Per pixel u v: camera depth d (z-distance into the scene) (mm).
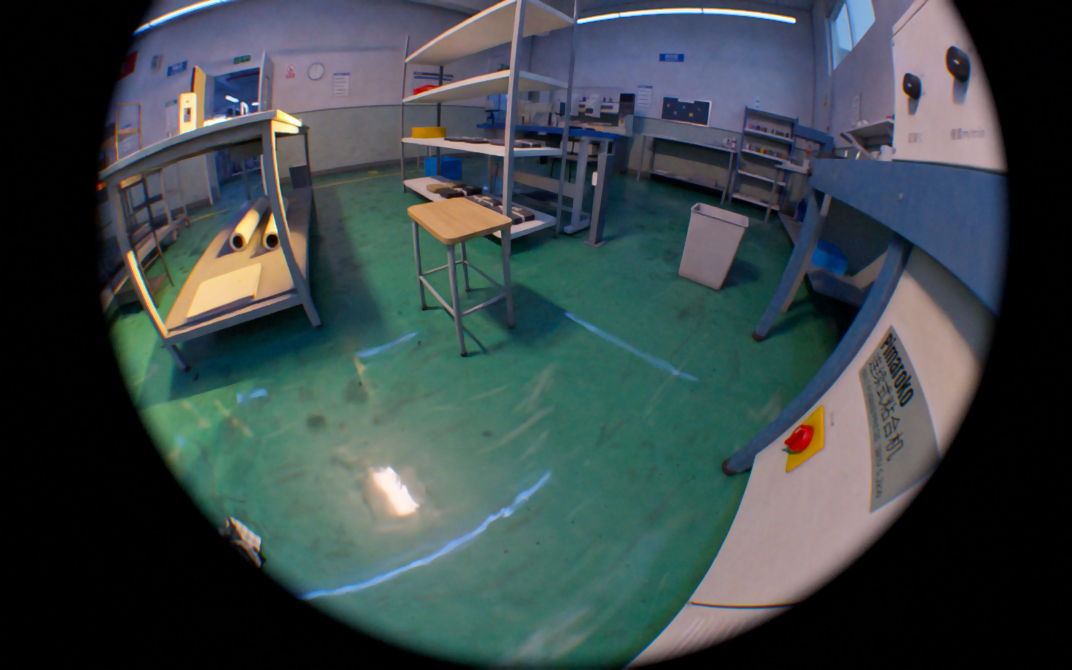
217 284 433
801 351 736
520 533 272
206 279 430
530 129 1869
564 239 1813
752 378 675
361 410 490
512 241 1715
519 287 1232
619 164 4709
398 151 4432
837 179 408
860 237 983
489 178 2507
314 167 3221
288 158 2782
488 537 251
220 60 1071
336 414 440
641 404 648
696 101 3833
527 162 5354
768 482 192
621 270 1457
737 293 1236
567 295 1202
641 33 4089
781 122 2935
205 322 287
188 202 1219
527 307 1094
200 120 270
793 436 204
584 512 332
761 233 2298
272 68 1950
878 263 691
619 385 725
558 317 1048
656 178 4740
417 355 754
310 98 2770
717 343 883
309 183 2009
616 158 4555
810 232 668
